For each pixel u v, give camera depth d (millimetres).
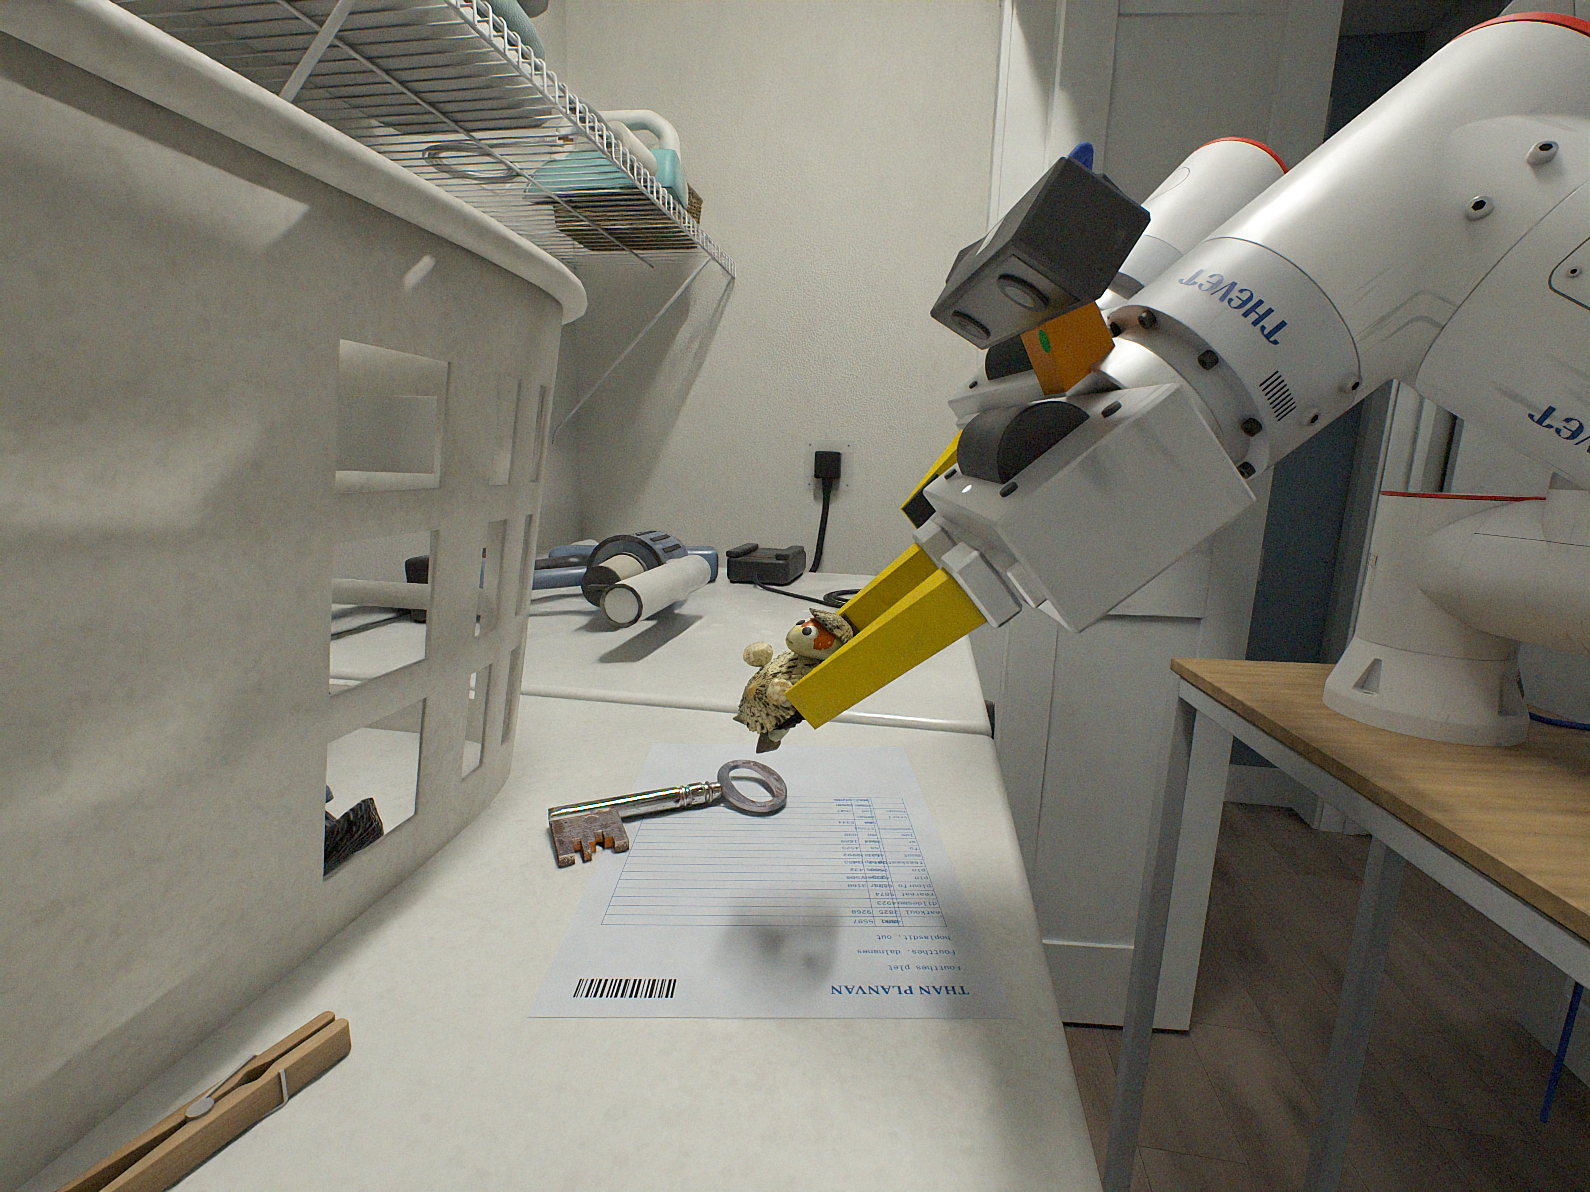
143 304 172
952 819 384
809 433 1641
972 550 233
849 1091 216
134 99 163
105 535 173
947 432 1589
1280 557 2390
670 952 274
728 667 652
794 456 1657
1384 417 2129
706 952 275
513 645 385
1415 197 212
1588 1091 1381
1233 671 816
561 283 343
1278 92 1153
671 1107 209
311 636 240
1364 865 2163
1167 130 1181
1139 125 1182
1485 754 590
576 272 1664
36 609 162
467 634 331
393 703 287
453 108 907
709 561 1079
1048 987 263
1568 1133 1291
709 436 1682
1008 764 1400
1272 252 223
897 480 1627
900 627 246
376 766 429
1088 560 210
